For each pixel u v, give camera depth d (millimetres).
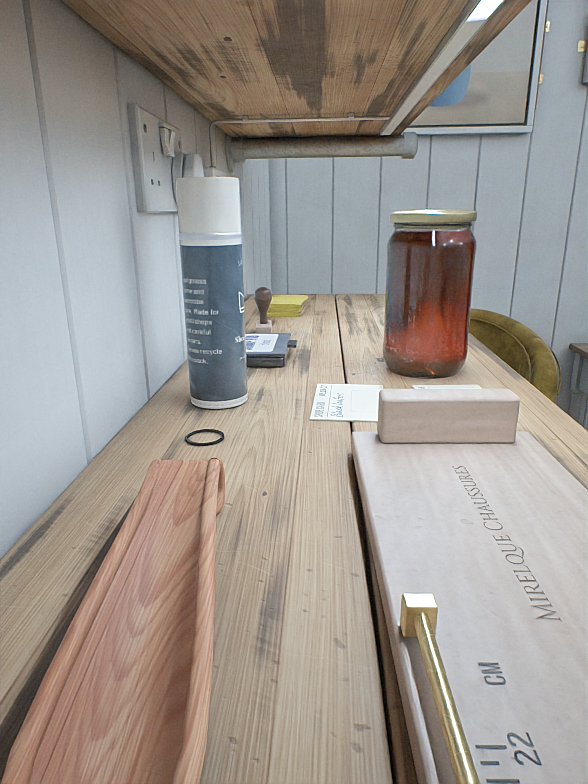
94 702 179
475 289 1710
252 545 289
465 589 227
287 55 454
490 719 169
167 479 291
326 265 1714
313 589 254
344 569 268
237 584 258
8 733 185
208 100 631
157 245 549
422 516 282
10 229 291
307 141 925
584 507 288
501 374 583
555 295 1701
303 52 446
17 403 299
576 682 182
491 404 358
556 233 1644
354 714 191
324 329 817
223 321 464
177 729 165
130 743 172
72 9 347
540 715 170
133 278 480
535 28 1469
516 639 200
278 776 170
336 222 1672
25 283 307
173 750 159
